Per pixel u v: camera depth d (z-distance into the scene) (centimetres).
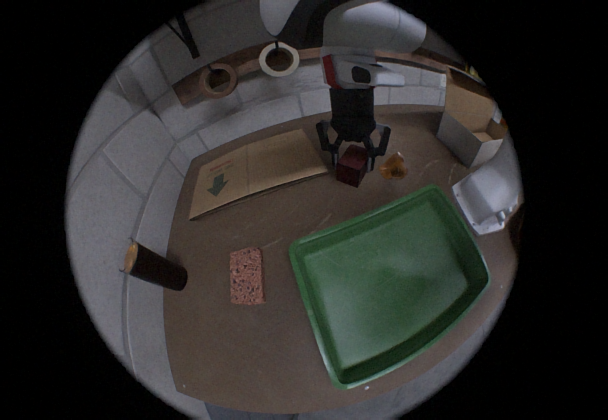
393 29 5.8
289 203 33.8
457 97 24.1
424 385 39.2
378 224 26.2
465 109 26.8
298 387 14.9
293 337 20.1
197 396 13.1
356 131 25.2
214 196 37.8
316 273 24.8
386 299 19.9
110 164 19.7
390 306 19.1
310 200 33.1
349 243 26.3
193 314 24.1
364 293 21.3
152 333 19.5
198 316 23.8
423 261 21.1
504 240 15.1
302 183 36.1
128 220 24.7
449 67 17.0
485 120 28.8
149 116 33.2
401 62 36.1
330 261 25.3
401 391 44.2
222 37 24.9
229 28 22.9
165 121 40.8
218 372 17.1
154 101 32.9
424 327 15.3
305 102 50.6
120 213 22.4
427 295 18.0
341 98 20.0
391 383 11.8
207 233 34.1
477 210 19.2
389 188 30.8
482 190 17.6
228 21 20.6
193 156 57.0
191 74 30.5
